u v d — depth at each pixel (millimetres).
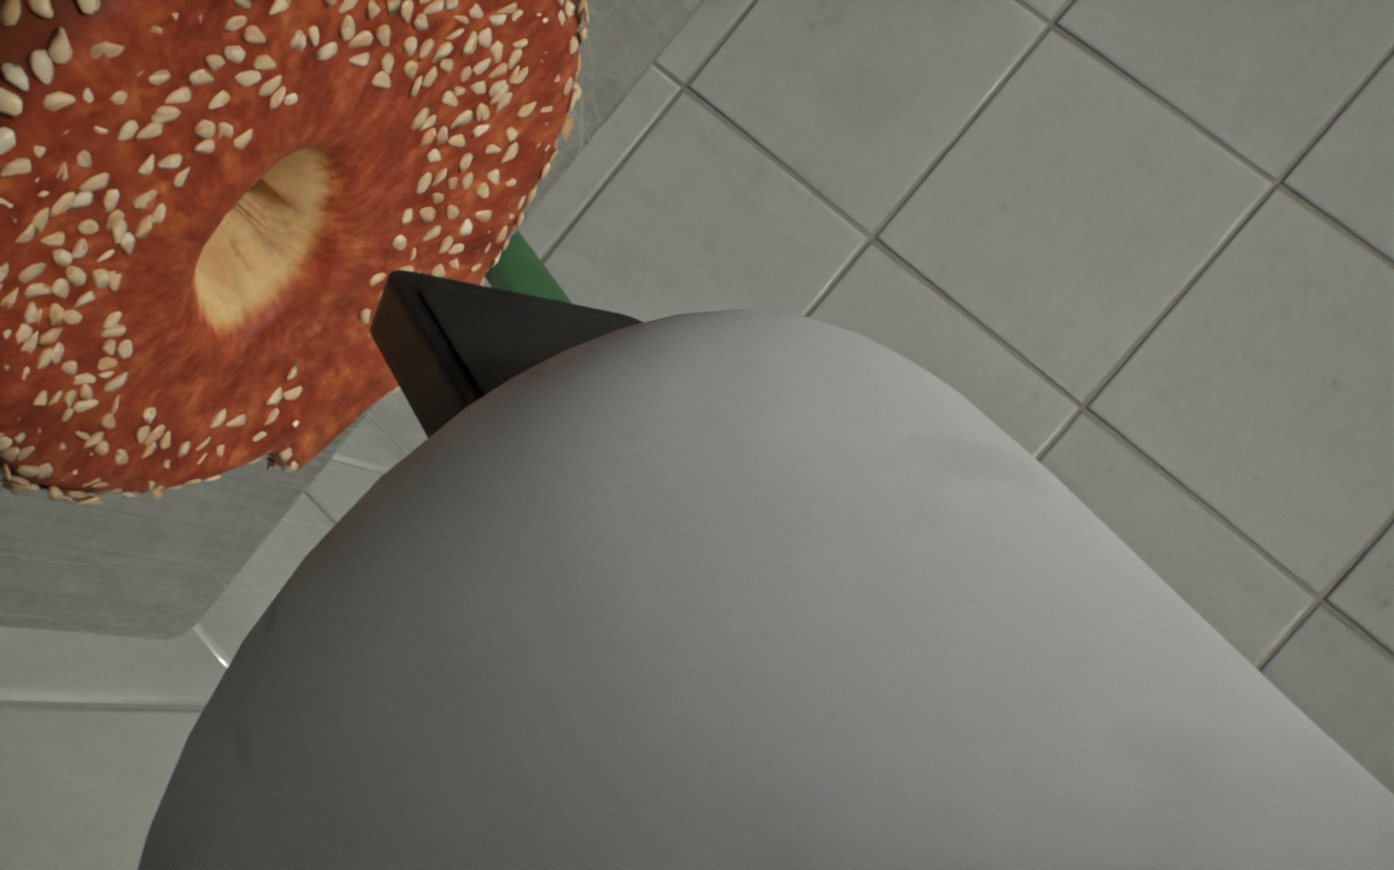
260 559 546
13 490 188
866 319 966
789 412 76
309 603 82
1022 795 57
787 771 61
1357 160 890
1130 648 65
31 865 322
